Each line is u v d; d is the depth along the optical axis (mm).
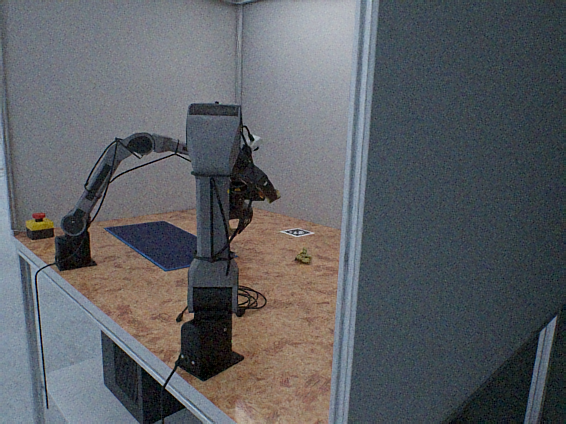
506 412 1459
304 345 831
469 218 591
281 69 1849
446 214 539
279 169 1930
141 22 1688
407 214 471
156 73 1767
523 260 799
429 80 456
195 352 711
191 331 710
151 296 1027
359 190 414
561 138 837
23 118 1466
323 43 1671
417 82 440
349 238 434
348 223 430
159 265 1229
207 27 1893
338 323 452
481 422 1527
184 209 1971
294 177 1869
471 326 668
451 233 558
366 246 426
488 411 1504
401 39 408
